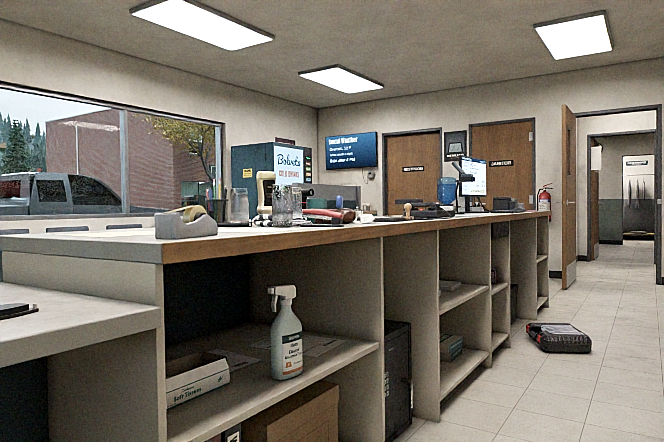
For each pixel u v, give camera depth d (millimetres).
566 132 5531
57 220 4743
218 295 1924
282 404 1545
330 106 8300
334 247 1828
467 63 5893
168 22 4362
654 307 4569
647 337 3555
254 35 4720
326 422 1658
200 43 5050
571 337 3198
